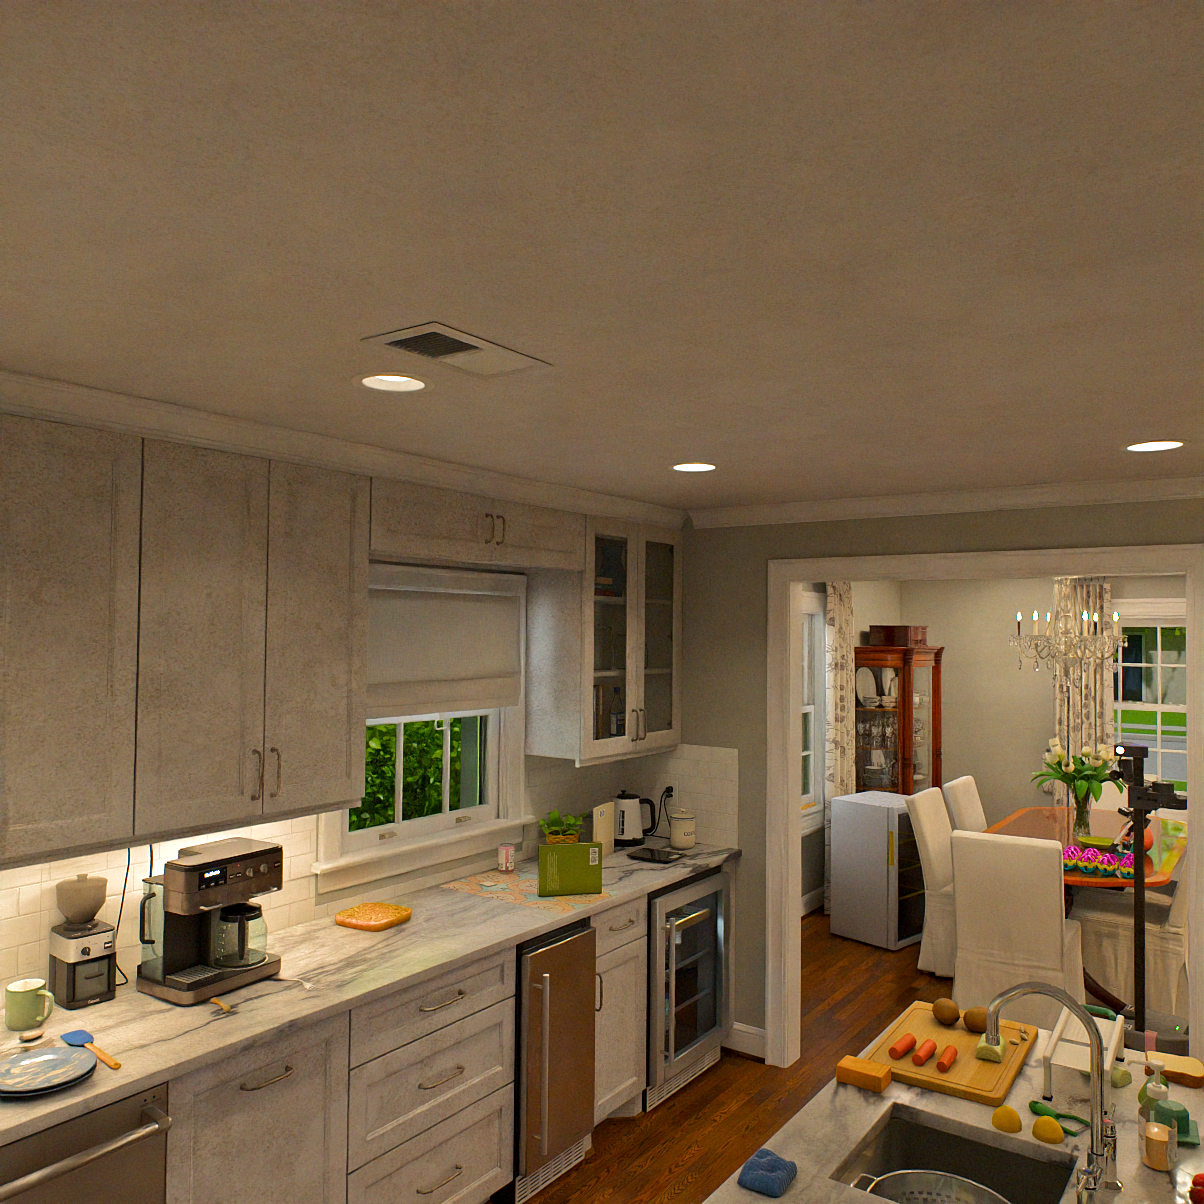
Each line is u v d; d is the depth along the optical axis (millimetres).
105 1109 2074
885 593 7852
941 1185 1893
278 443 2784
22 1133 1916
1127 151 1139
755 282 1578
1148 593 7095
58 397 2282
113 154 1172
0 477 2189
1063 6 878
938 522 3931
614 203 1292
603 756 4119
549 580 4095
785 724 4280
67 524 2316
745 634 4420
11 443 2212
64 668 2307
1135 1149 1857
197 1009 2490
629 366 2085
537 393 2331
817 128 1095
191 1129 2241
